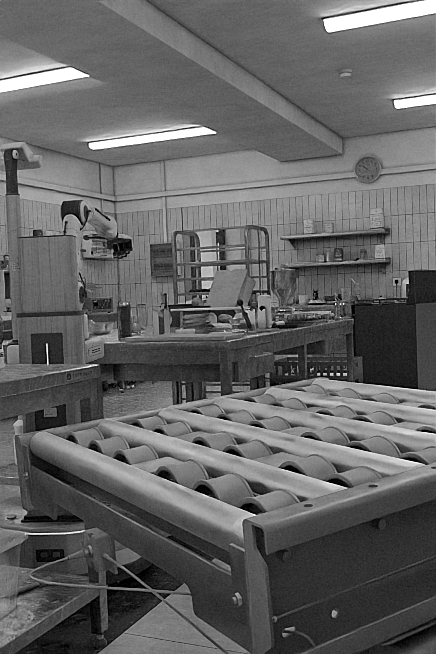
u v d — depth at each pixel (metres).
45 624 2.026
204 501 1.077
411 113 7.437
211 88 5.602
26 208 8.103
